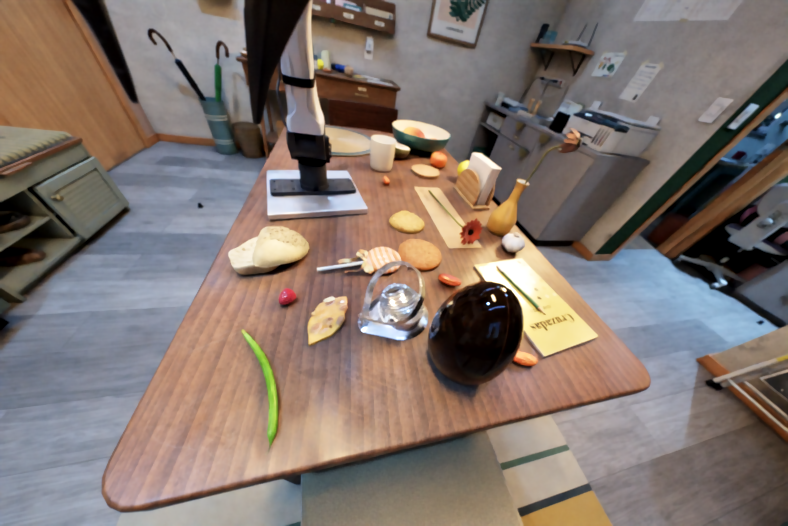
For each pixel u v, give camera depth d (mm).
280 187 537
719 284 1977
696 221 2111
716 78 1308
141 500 194
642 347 1397
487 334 228
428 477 450
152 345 952
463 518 418
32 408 759
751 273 2057
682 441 1038
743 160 2828
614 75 1788
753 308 1907
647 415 1097
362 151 849
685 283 2007
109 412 783
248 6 150
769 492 951
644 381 360
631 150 1549
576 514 797
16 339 887
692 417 1129
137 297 1087
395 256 453
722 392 1263
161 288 1140
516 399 307
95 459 702
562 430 986
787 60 1105
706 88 1344
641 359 1331
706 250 2332
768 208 1723
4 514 607
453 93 2463
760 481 975
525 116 2147
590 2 1944
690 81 1404
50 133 1129
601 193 1710
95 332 951
